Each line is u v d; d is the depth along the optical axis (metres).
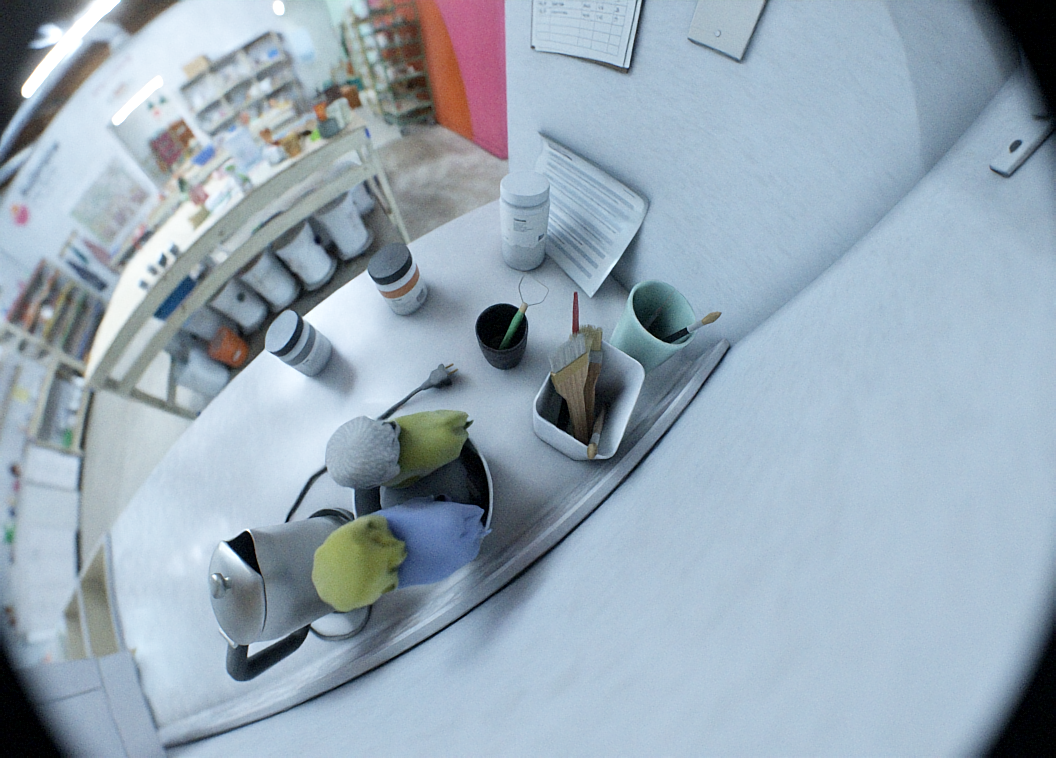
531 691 0.075
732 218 0.243
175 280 0.627
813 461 0.066
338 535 0.118
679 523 0.121
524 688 0.079
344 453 0.167
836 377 0.081
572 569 0.171
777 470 0.083
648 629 0.072
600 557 0.157
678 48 0.162
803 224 0.171
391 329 0.452
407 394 0.405
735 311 0.308
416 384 0.412
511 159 0.550
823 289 0.152
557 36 0.245
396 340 0.443
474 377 0.419
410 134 2.693
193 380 1.007
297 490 0.332
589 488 0.280
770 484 0.082
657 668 0.054
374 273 0.371
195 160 1.194
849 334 0.086
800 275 0.200
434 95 2.450
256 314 1.378
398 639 0.195
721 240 0.273
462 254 0.525
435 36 1.664
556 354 0.260
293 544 0.195
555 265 0.516
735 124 0.174
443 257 0.522
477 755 0.051
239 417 0.370
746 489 0.094
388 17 1.900
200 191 0.713
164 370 1.303
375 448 0.172
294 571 0.174
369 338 0.444
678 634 0.060
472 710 0.078
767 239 0.217
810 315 0.150
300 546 0.202
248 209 0.761
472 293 0.484
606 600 0.108
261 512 0.308
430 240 0.544
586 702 0.057
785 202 0.177
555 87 0.324
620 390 0.341
